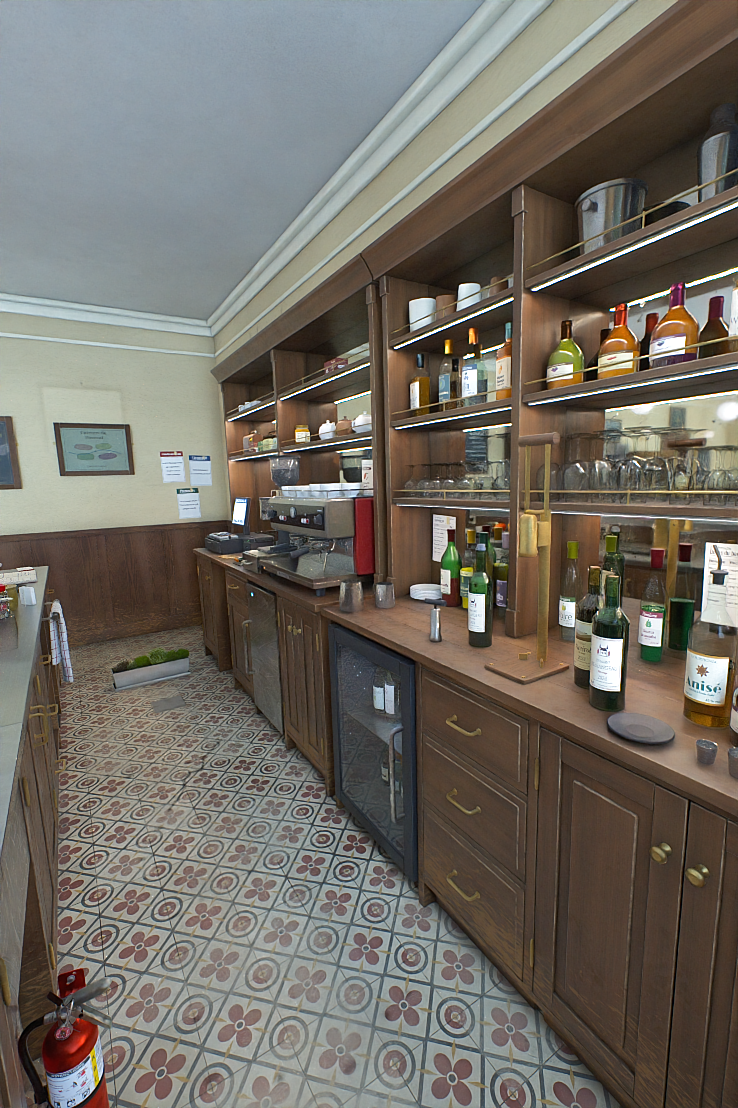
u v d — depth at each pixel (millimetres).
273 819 2128
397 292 2010
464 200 1529
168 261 3458
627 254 1226
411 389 2050
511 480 1538
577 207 1309
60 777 2486
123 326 4438
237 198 2719
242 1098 1167
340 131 2221
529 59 1600
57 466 4303
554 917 1176
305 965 1483
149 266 3528
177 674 3727
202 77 1902
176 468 4816
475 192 1488
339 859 1893
